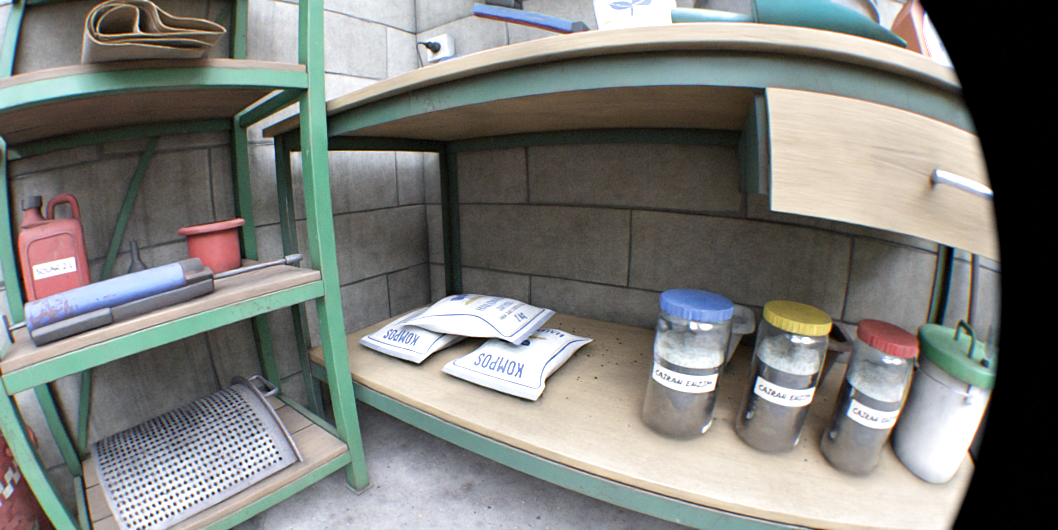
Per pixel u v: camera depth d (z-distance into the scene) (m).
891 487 0.232
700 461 0.451
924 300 0.397
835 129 0.203
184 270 0.521
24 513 0.331
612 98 0.568
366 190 1.188
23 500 0.326
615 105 0.621
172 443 0.586
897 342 0.254
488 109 0.714
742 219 0.744
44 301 0.361
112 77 0.346
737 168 0.720
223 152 0.830
